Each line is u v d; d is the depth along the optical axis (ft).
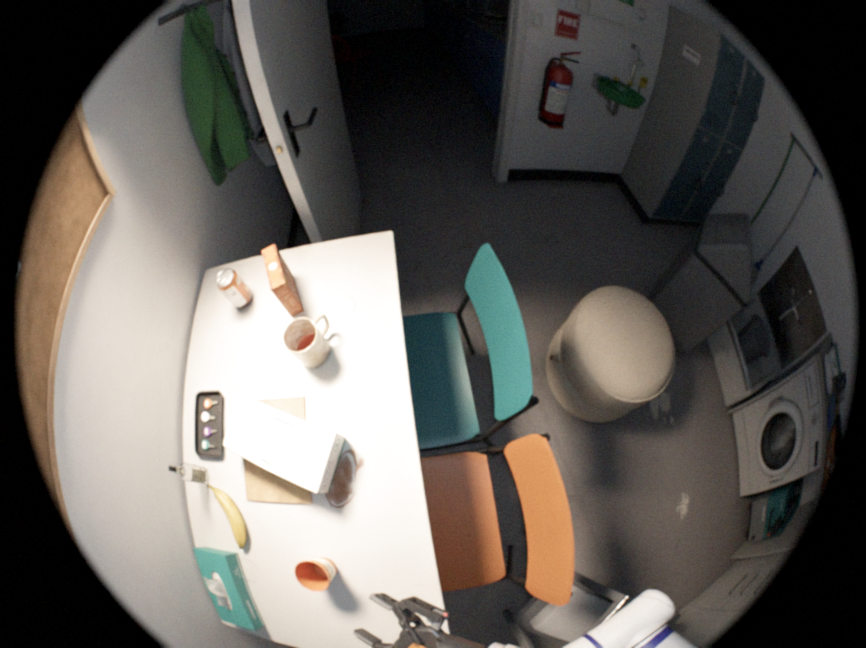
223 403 2.187
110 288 1.365
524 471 2.184
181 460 1.970
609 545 3.523
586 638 0.752
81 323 0.999
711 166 4.306
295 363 2.345
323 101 3.330
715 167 4.303
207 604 1.255
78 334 0.956
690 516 3.479
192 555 1.522
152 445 1.634
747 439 3.552
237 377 2.288
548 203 6.426
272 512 1.835
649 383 3.257
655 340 3.422
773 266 3.749
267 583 1.548
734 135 3.285
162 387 1.962
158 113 1.515
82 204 0.827
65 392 0.715
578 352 3.574
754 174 3.537
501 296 2.504
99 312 1.227
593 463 4.151
